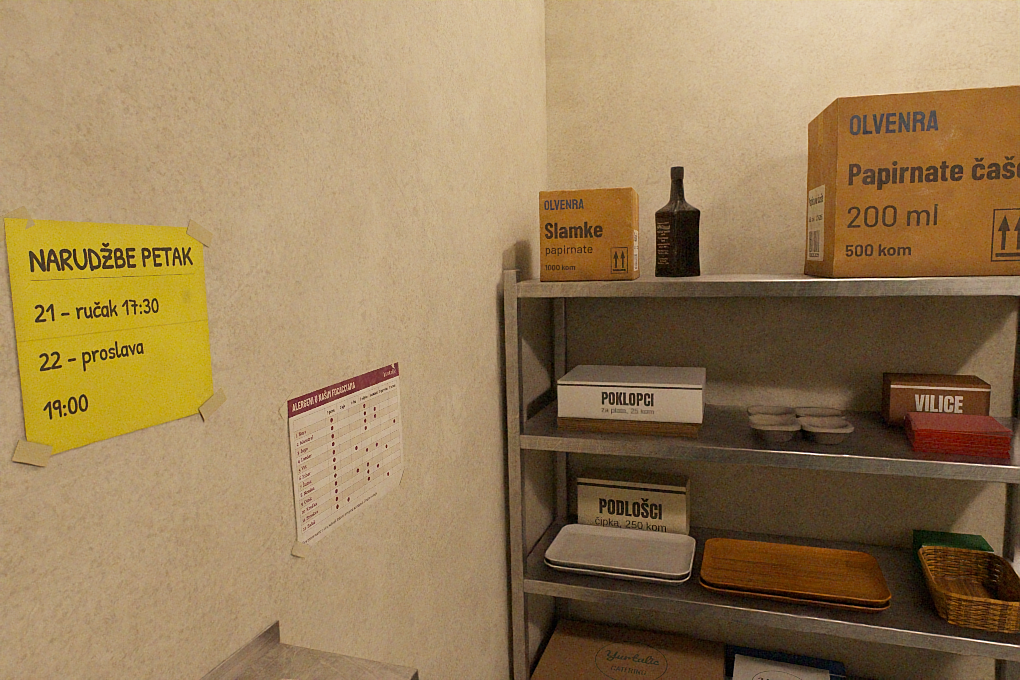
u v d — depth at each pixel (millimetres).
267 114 848
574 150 1963
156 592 700
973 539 1677
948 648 1390
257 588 844
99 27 629
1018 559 1697
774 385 1865
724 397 1912
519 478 1646
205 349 756
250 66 818
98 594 638
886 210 1370
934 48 1655
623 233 1558
